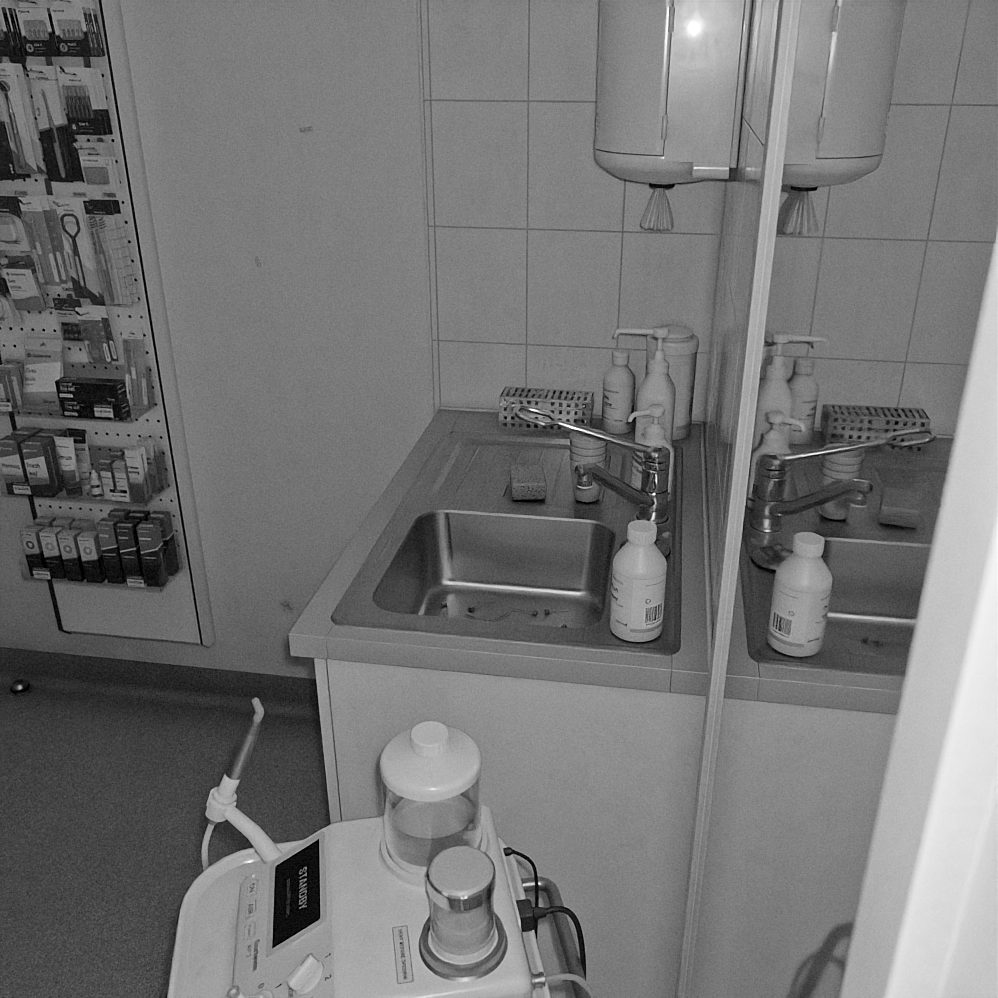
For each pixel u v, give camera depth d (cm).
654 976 159.0
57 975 195.4
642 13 154.1
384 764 99.4
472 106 197.5
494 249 208.9
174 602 255.1
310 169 209.0
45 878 218.0
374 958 93.5
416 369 224.2
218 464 243.5
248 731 110.0
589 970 160.9
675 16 152.7
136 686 278.2
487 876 90.0
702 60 154.6
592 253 205.9
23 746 258.7
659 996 160.7
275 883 106.7
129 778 247.5
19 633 277.7
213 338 229.3
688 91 156.8
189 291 225.3
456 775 97.7
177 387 235.8
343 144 205.7
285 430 236.4
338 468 238.4
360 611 145.7
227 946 107.6
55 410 236.5
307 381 230.0
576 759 143.0
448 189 205.2
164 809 237.5
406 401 228.0
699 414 216.8
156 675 275.3
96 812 236.6
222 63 202.8
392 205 209.4
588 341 214.0
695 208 198.7
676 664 133.6
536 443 206.4
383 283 216.9
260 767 251.2
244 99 205.1
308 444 237.0
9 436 233.1
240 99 205.3
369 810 153.9
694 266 203.6
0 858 223.3
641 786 143.1
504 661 136.3
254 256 219.2
